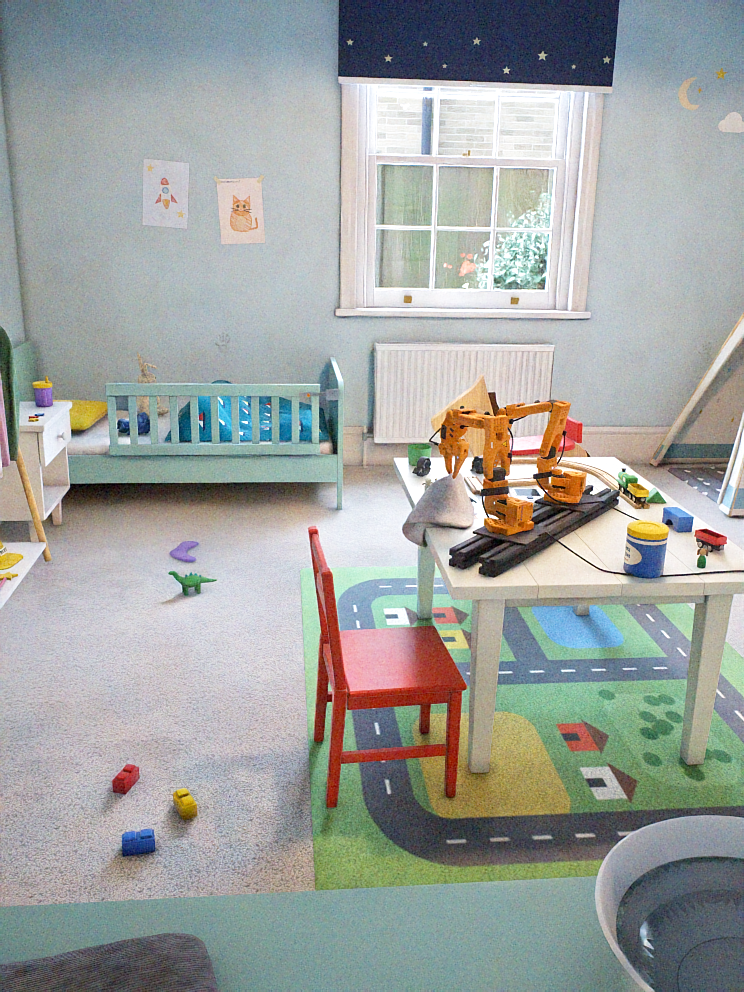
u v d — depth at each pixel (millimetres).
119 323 4423
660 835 468
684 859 470
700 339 4732
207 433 3900
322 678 2154
